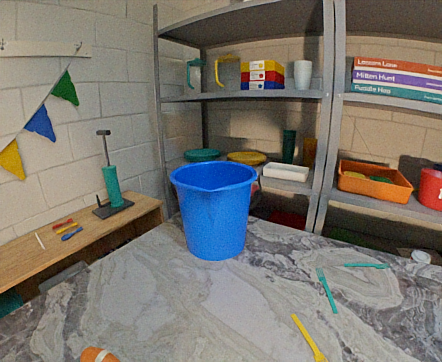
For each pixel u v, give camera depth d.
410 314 0.373
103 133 0.823
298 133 1.159
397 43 0.695
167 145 1.468
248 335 0.397
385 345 0.320
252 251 0.680
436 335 0.298
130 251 0.672
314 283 0.529
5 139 0.599
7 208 0.649
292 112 1.132
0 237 0.628
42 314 0.387
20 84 0.594
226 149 1.469
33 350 0.293
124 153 1.170
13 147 0.615
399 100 0.500
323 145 0.691
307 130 1.123
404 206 0.612
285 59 1.034
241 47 1.136
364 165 0.910
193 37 1.038
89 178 1.002
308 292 0.501
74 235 0.746
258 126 1.279
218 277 0.571
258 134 1.299
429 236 0.888
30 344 0.304
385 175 0.864
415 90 0.516
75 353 0.317
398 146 0.872
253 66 0.800
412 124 0.797
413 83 0.512
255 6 0.665
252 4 0.621
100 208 0.947
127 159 1.198
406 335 0.325
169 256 0.656
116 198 0.951
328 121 0.652
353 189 0.723
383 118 0.872
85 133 0.928
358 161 1.021
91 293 0.483
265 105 1.204
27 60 0.584
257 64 0.788
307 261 0.618
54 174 0.829
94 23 0.776
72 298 0.456
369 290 0.475
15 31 0.497
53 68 0.694
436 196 0.551
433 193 0.559
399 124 0.834
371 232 1.094
